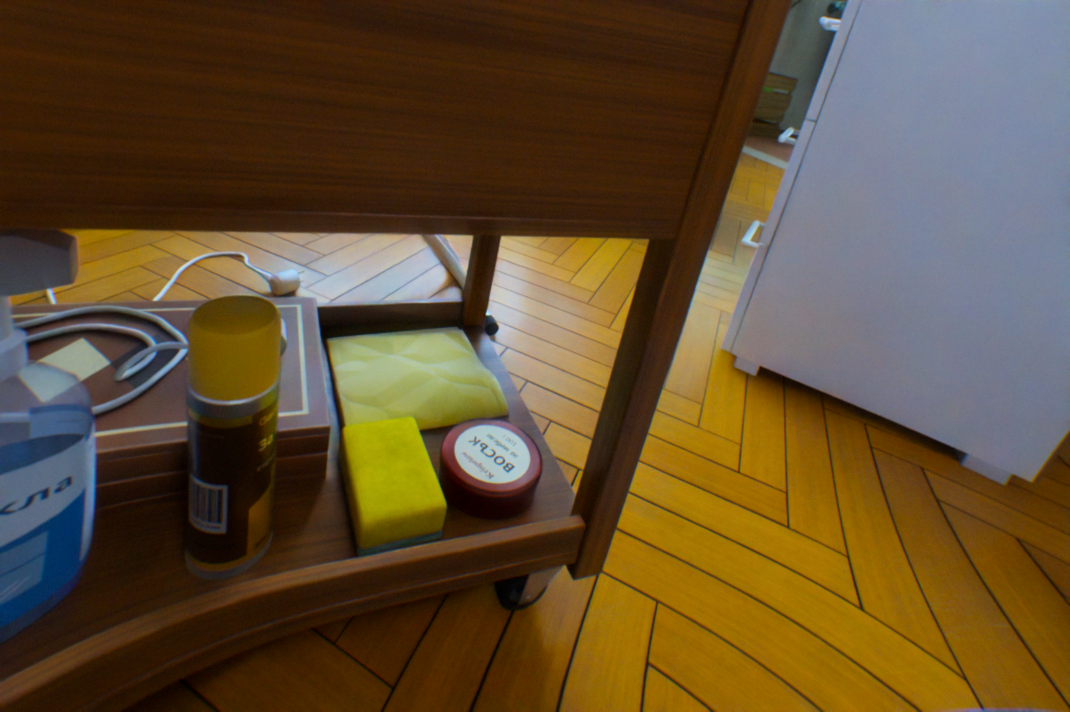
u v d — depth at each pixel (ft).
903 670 1.883
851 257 2.858
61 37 0.756
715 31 1.100
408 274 3.608
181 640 1.221
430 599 1.725
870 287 2.845
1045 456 2.697
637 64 1.069
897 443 2.885
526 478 1.676
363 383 2.031
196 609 1.218
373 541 1.458
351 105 0.916
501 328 3.206
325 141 0.924
